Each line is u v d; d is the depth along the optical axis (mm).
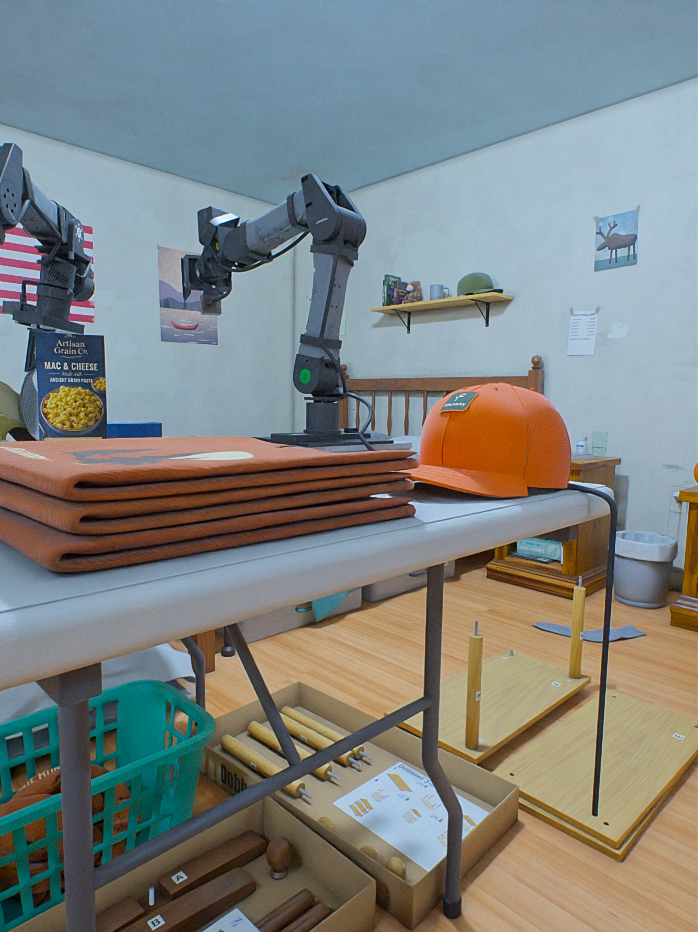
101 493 366
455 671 1914
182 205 3906
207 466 415
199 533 415
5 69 2627
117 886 976
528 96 2784
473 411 702
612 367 2933
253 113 2988
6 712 1368
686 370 2702
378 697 1738
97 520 389
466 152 3423
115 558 382
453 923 990
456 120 3033
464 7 2162
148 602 351
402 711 864
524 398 725
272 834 1163
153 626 354
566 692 1690
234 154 3494
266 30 2318
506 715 1560
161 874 1031
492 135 3199
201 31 2331
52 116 3063
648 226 2777
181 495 412
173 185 3851
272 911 966
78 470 361
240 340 4303
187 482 410
